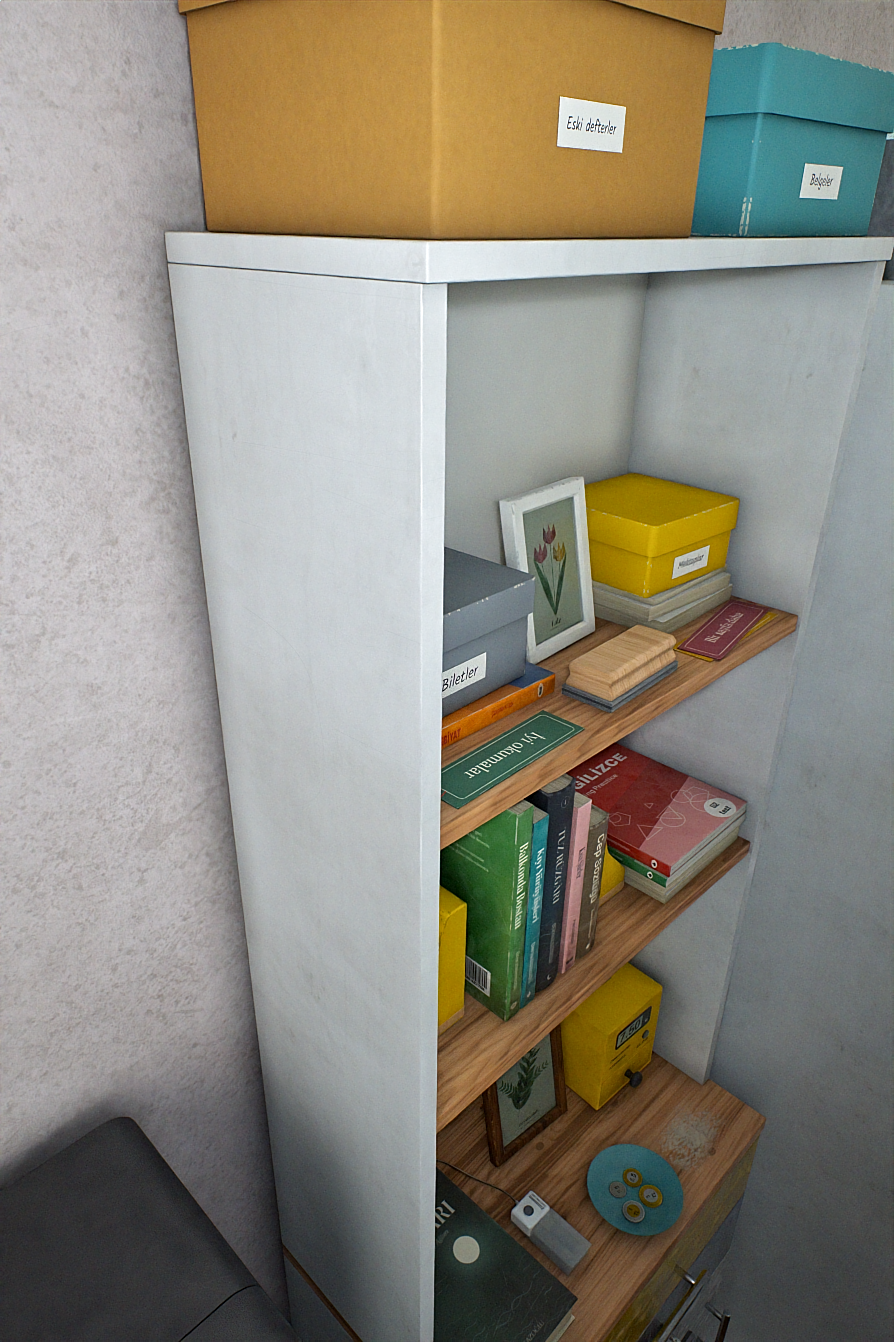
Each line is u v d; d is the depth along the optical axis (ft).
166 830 2.425
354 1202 2.769
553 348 2.793
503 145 1.445
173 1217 2.261
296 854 2.301
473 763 2.160
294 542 1.856
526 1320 3.075
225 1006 2.827
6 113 1.619
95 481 1.963
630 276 2.946
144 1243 2.201
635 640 2.558
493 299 2.539
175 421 2.049
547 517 2.613
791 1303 4.461
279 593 1.961
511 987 2.607
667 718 3.547
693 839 3.174
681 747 3.543
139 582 2.120
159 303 1.933
